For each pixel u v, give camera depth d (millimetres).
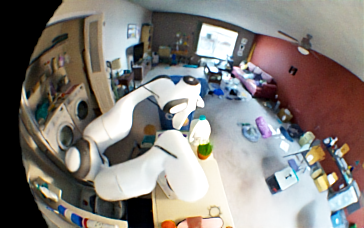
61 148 606
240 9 1703
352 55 677
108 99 1531
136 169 249
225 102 3144
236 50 5067
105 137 256
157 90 394
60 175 389
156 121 2045
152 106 2315
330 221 1010
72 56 737
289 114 3105
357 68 825
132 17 1691
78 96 1021
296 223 1117
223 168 1705
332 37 768
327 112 2030
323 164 2038
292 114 3163
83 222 141
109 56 1454
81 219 153
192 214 476
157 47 4109
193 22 3691
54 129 495
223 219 486
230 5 1601
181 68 4408
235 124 2554
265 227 1093
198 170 303
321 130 2206
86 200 657
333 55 1349
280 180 1415
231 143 2120
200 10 2565
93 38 729
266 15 1520
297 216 1214
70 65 812
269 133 2469
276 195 1500
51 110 452
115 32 1324
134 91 360
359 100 1131
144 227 623
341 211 919
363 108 1044
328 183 1575
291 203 1403
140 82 2939
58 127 579
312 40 1482
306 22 925
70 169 121
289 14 997
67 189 436
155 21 3205
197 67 4902
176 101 393
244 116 2879
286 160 2113
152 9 2431
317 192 1592
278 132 2740
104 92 1406
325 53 1635
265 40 3952
